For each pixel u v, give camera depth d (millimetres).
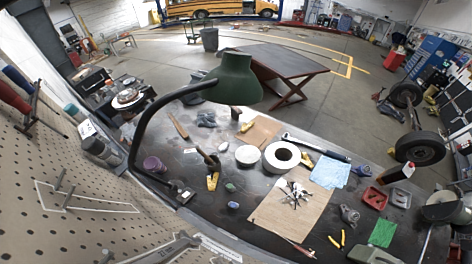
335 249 417
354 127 1911
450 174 1165
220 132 831
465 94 1260
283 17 8792
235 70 271
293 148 640
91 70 1401
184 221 415
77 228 97
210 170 694
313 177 638
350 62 3453
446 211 249
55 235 62
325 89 2480
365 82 2753
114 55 4357
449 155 1398
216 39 3266
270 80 2625
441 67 2049
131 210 257
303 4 7007
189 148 753
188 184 650
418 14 2893
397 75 3310
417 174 1324
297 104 2209
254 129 834
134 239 159
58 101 567
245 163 639
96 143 332
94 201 183
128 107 1105
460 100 1417
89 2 4303
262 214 557
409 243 328
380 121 1983
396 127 1895
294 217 539
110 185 301
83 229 103
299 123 1971
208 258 224
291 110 2127
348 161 672
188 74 2840
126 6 6496
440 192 348
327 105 2202
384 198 527
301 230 498
